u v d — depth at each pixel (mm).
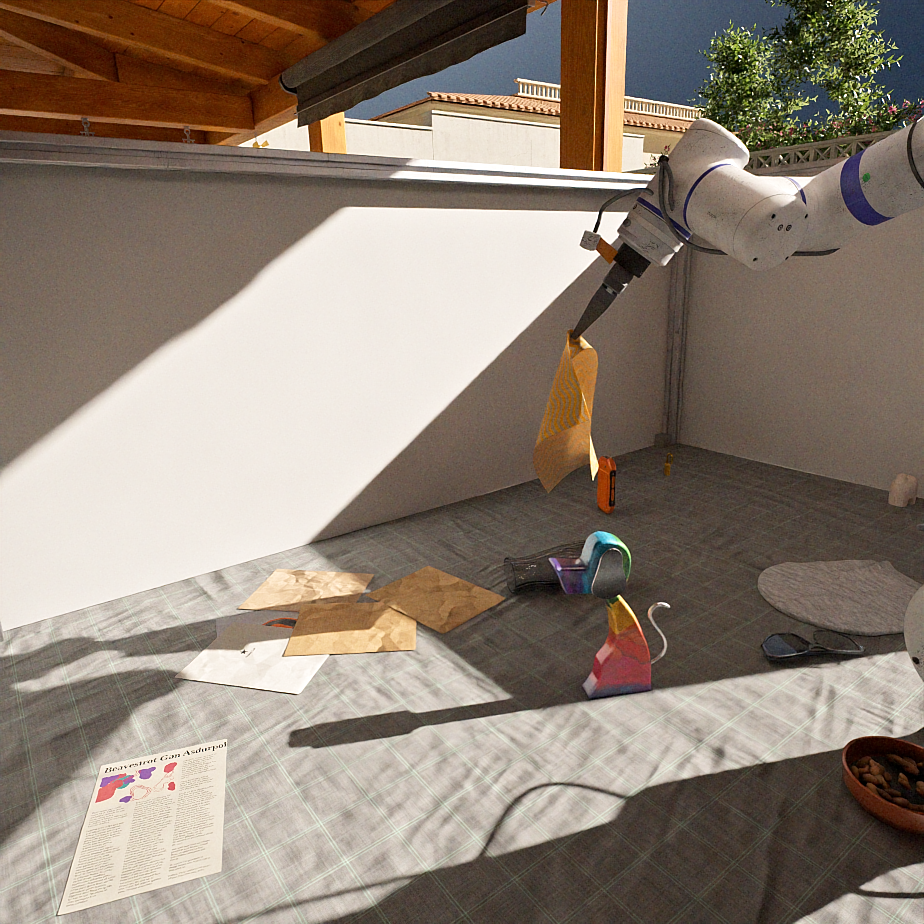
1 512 1107
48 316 1087
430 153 12731
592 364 1095
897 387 1607
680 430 2131
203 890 658
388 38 2564
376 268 1418
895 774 756
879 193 847
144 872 679
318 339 1375
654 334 2014
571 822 723
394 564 1352
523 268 1657
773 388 1856
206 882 666
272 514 1397
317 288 1350
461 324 1581
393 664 1017
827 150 9767
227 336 1264
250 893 653
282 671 1006
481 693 942
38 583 1162
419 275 1485
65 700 957
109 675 1012
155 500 1250
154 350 1193
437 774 797
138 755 844
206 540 1325
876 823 709
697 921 612
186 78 4031
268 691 962
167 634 1120
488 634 1089
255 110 3780
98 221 1100
